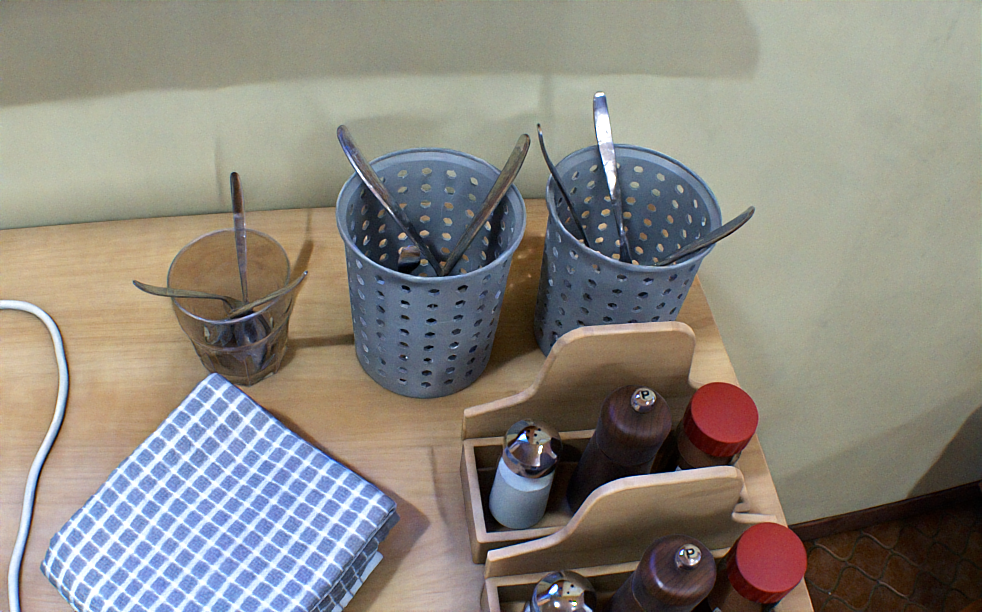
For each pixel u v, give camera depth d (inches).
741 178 29.79
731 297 35.04
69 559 16.26
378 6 22.69
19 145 23.80
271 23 22.51
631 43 24.80
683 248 21.41
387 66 24.28
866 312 37.65
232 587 16.48
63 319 23.88
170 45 22.39
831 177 30.36
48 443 20.79
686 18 24.30
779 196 30.78
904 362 42.00
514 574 18.68
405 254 18.20
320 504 18.39
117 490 17.40
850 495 54.99
